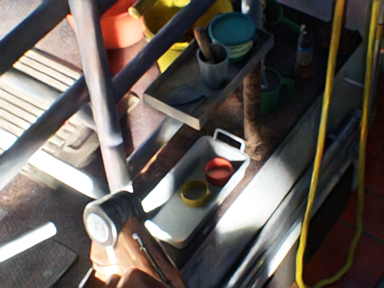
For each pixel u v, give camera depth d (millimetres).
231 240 2528
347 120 2928
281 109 2595
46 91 1830
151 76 2715
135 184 2452
